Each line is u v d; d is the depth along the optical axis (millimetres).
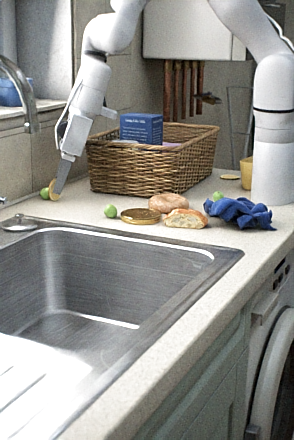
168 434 928
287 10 2892
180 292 1009
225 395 1168
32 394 740
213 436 1156
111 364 794
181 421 971
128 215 1369
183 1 1888
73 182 1699
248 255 1182
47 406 706
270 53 1497
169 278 1237
